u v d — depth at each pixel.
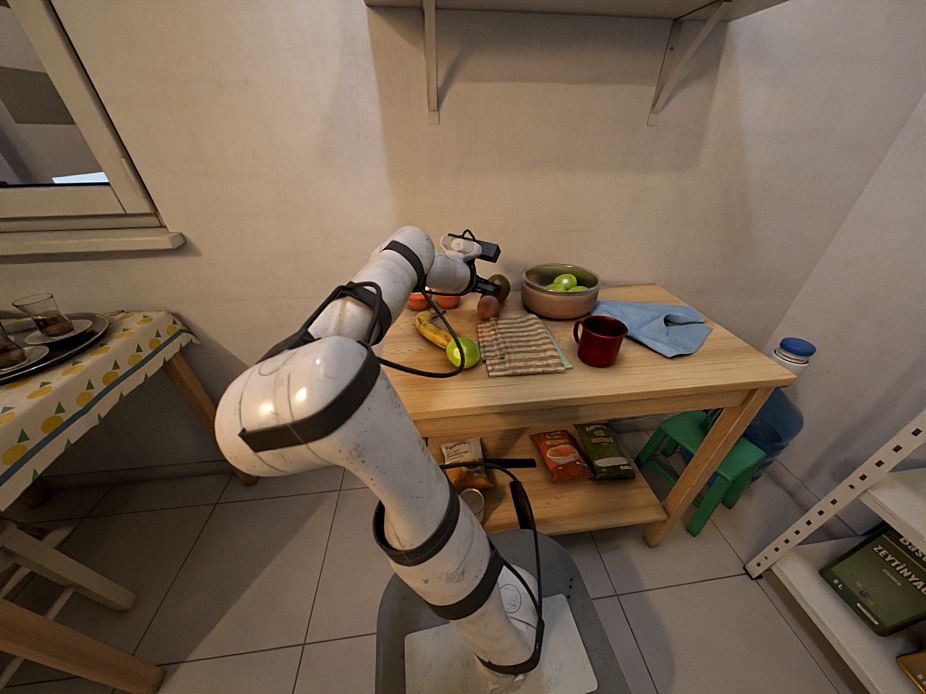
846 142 0.857
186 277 0.844
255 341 0.976
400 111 0.702
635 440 1.420
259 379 0.208
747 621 0.888
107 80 0.616
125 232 0.776
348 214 0.807
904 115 0.835
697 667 0.811
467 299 0.915
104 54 0.595
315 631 0.872
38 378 0.617
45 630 0.567
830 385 1.059
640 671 0.806
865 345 0.963
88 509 1.152
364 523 1.116
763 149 0.841
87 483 1.215
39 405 0.570
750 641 0.852
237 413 0.203
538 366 0.635
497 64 0.677
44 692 0.768
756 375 0.627
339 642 0.853
